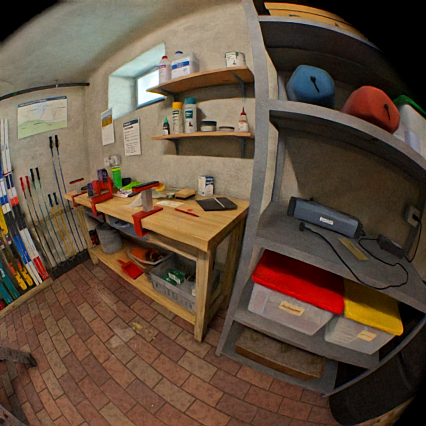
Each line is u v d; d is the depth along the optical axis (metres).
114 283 1.570
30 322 1.026
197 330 0.992
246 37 0.355
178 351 1.008
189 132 0.767
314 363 0.599
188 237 0.570
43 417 0.375
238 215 0.711
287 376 0.688
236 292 0.613
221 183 0.931
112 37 0.475
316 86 0.185
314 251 0.394
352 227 0.429
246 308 0.713
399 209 0.323
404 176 0.236
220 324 1.187
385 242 0.351
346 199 0.538
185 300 1.131
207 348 1.022
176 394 0.744
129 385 0.774
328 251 0.390
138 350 1.002
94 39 0.424
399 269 0.260
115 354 0.956
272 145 0.665
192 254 0.711
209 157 0.897
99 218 1.109
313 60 0.218
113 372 0.837
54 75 0.690
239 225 0.903
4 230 1.070
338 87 0.285
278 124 0.531
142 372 0.863
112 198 0.997
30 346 0.827
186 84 0.628
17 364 0.633
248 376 0.814
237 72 0.443
